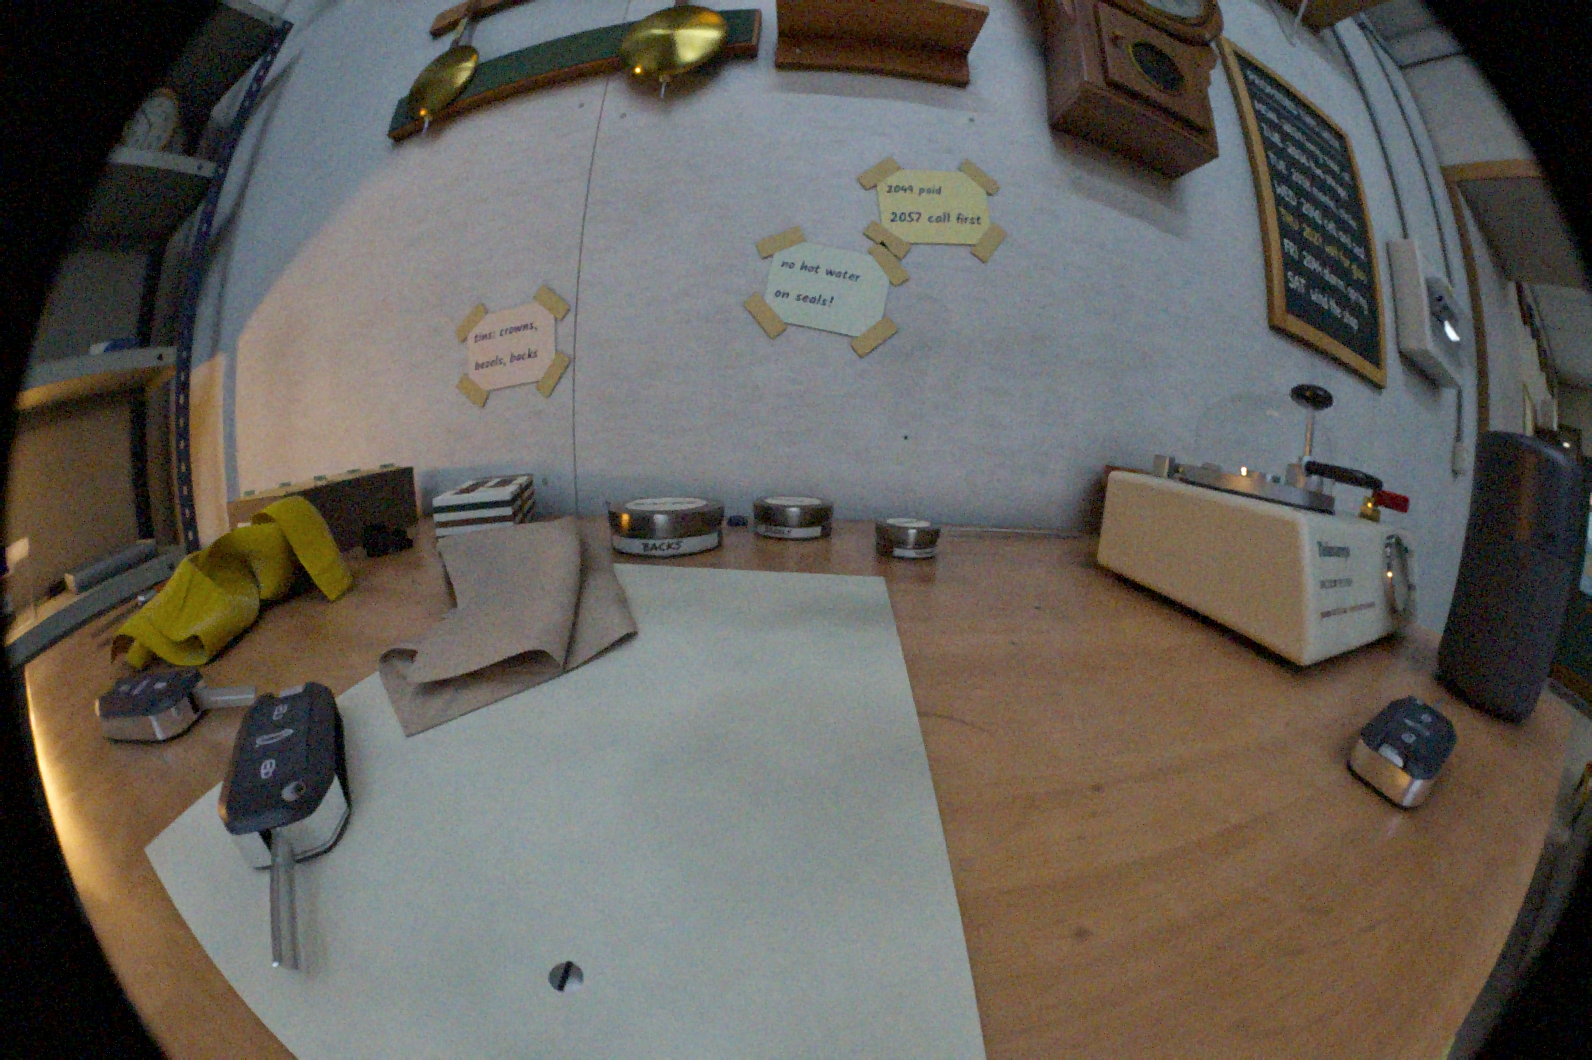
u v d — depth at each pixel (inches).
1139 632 8.69
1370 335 16.73
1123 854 3.55
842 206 16.04
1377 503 8.13
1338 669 6.37
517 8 11.09
